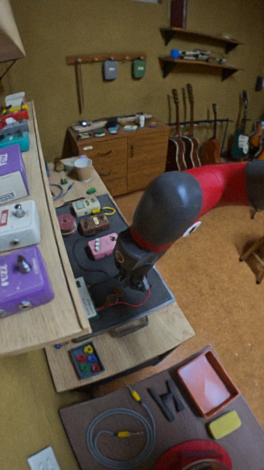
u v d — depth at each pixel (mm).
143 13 1413
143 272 421
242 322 1262
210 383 429
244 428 317
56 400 428
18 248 299
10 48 155
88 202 947
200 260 1694
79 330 214
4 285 212
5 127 614
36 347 204
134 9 1367
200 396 406
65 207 983
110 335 589
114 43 1536
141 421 368
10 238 278
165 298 646
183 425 354
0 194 363
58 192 1127
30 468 152
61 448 277
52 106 1717
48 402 373
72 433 344
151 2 1354
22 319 219
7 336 201
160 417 377
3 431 168
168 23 1537
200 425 348
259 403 819
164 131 1868
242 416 344
